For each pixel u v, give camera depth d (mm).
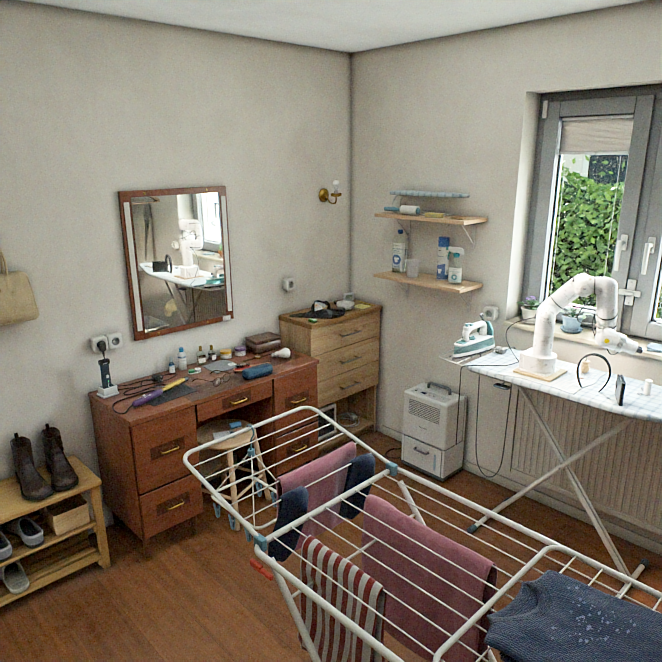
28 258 2426
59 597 2482
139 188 2697
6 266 2297
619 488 2708
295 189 3346
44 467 2632
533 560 1296
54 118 2382
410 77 3160
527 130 2800
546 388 2409
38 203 2408
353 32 2844
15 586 2419
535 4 2335
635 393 2345
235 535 2876
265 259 3301
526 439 3013
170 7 2333
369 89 3381
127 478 2593
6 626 2331
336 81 3388
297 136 3275
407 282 3199
